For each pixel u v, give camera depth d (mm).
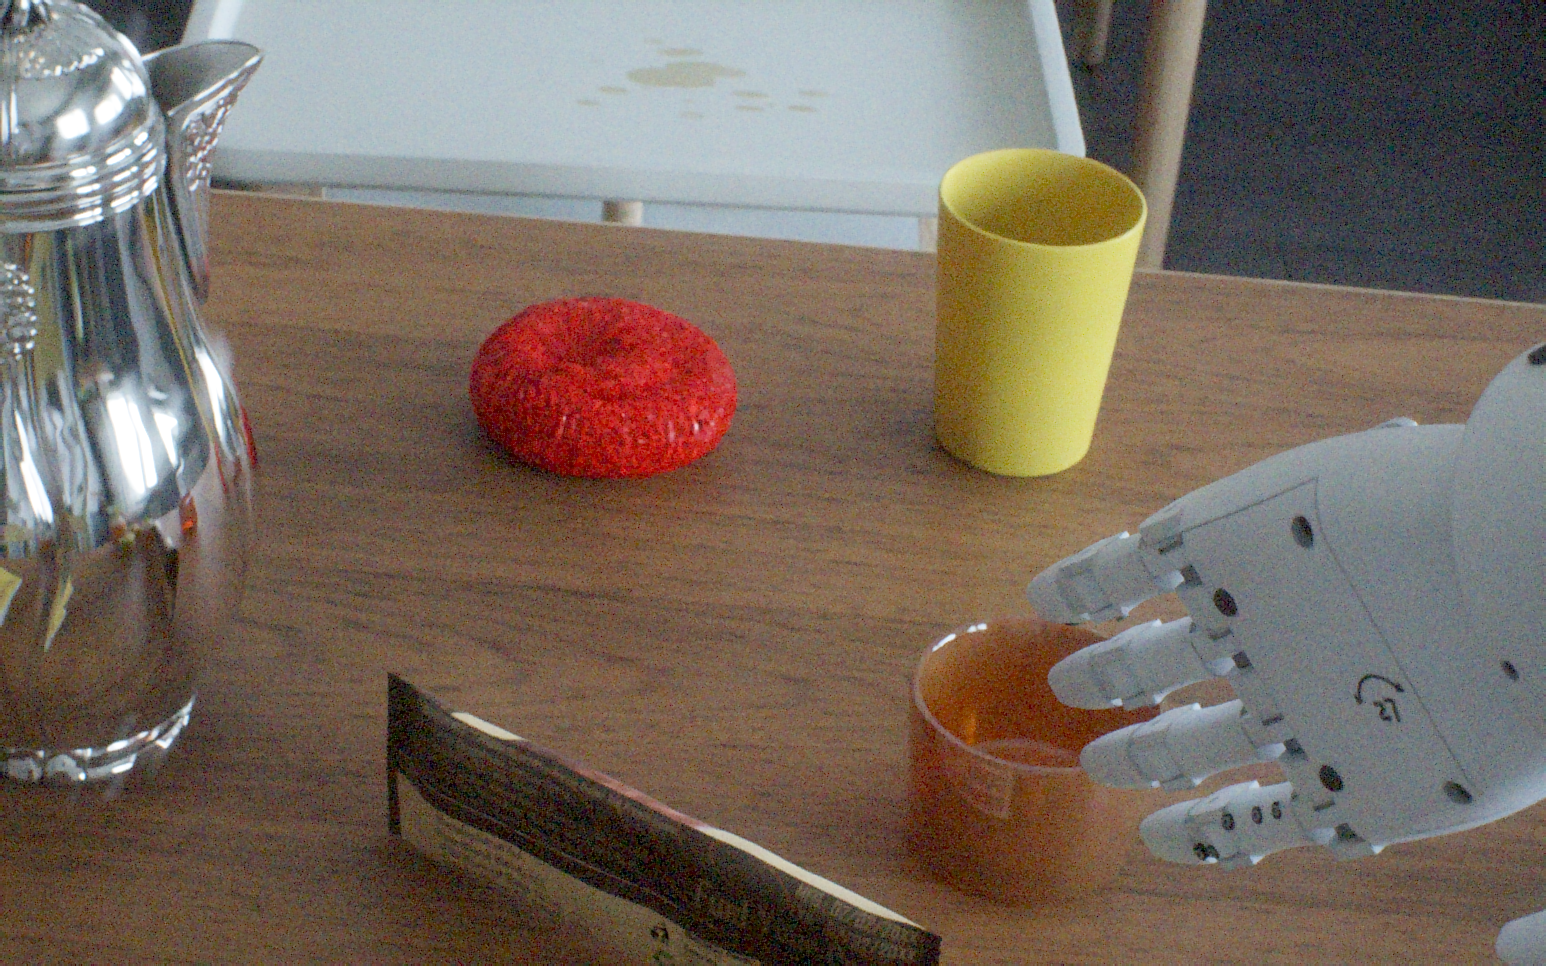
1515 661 485
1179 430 1142
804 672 1002
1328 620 558
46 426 846
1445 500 523
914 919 905
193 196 880
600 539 1058
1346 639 557
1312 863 938
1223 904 919
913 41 1430
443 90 1356
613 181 1286
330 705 971
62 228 826
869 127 1353
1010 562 1063
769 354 1167
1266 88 3091
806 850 928
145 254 850
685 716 979
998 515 1086
